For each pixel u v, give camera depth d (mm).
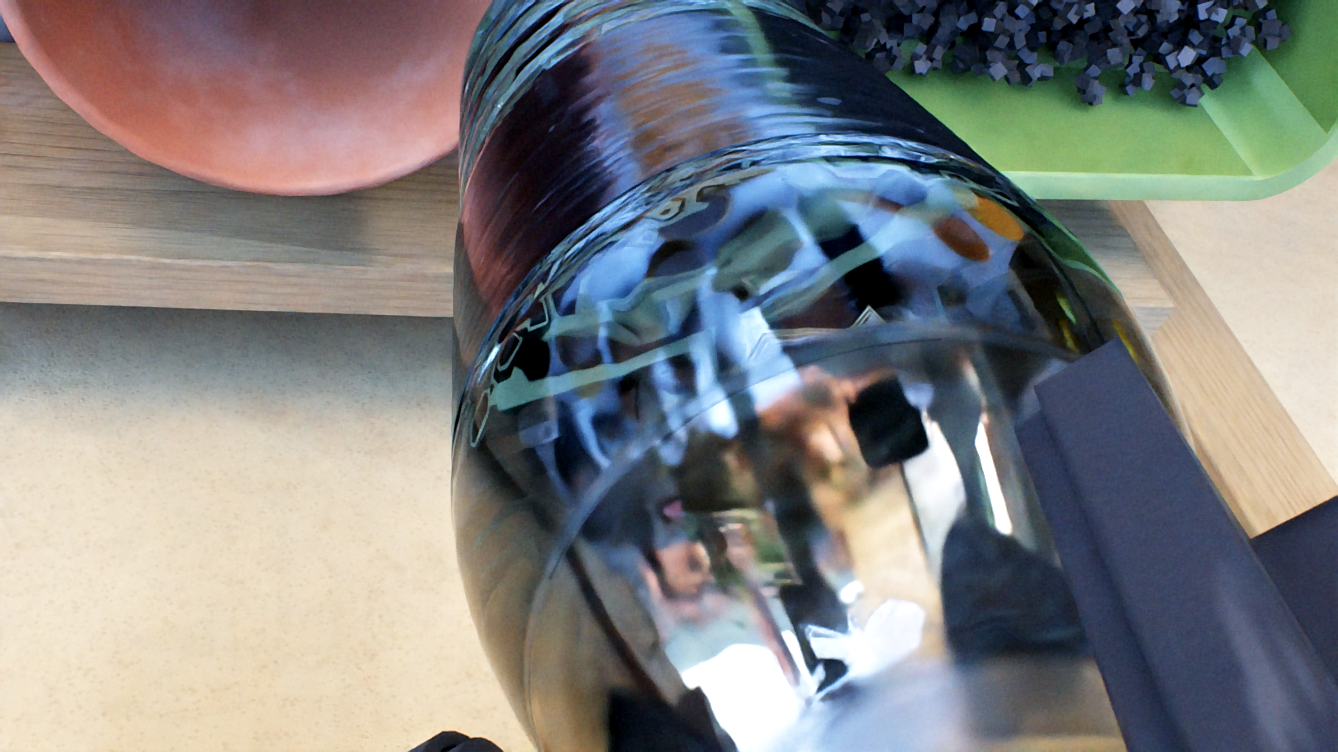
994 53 351
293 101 298
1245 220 600
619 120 115
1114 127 372
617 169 105
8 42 349
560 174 114
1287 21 374
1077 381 61
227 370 380
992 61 350
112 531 333
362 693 319
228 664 315
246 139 288
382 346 403
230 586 330
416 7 307
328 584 338
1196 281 453
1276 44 365
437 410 390
